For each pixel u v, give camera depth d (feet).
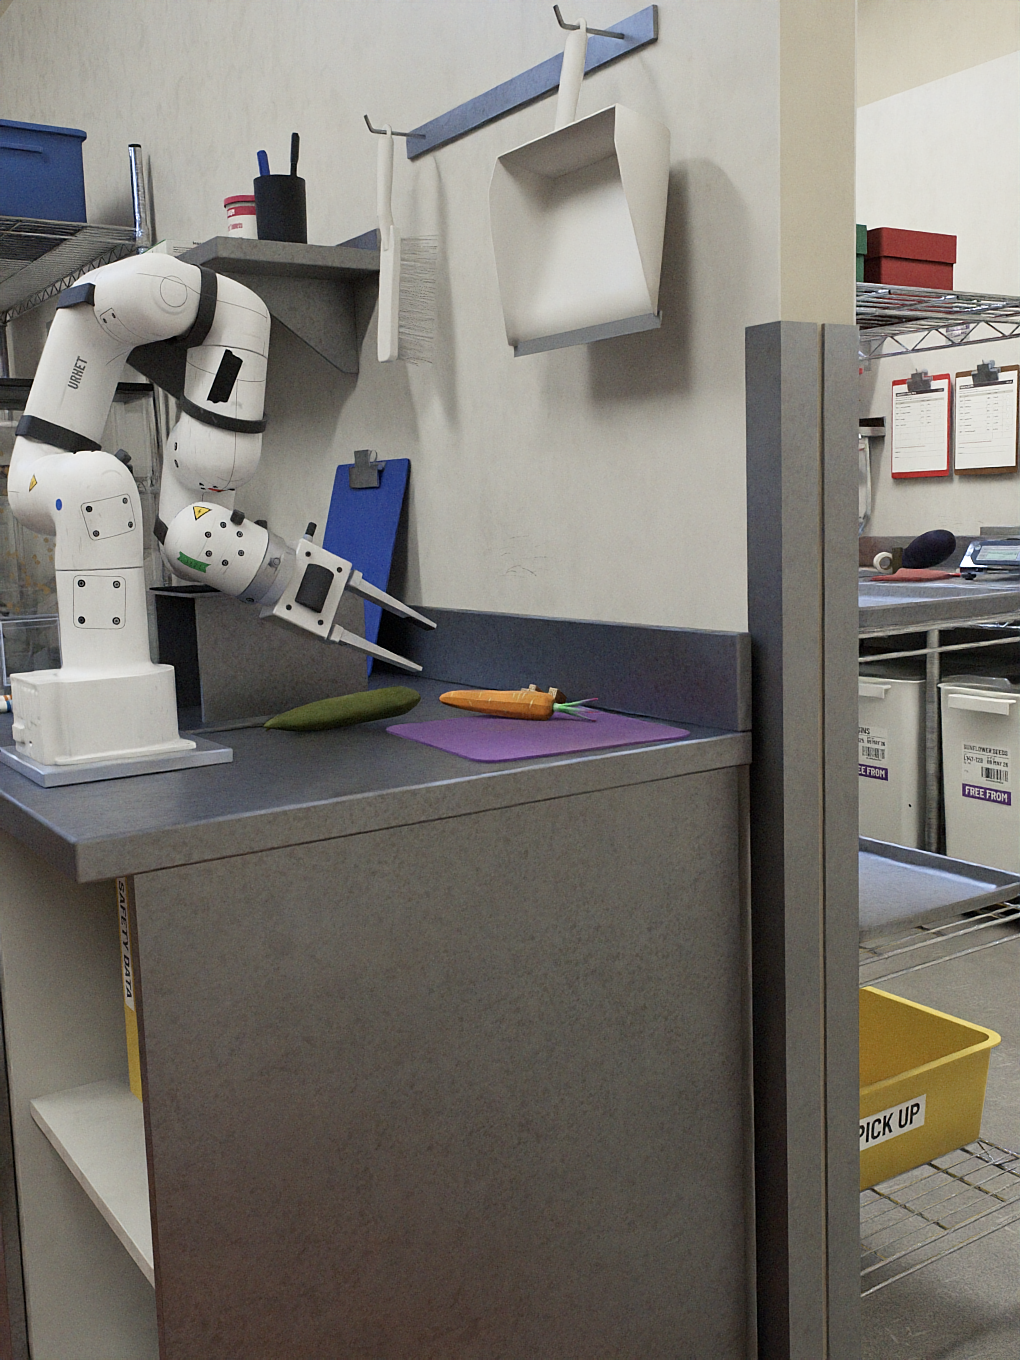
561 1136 4.169
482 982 3.950
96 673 4.062
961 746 11.461
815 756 4.439
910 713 11.965
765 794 4.445
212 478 4.323
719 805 4.416
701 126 4.390
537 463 5.358
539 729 4.537
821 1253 4.675
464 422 5.785
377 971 3.747
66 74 9.859
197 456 4.300
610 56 4.702
